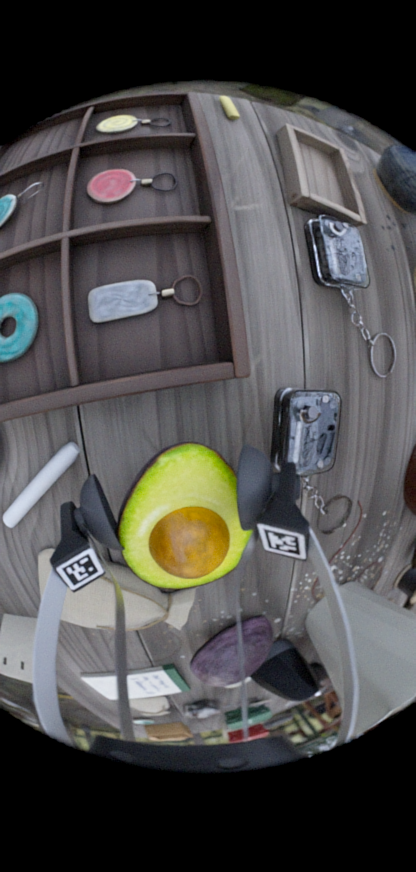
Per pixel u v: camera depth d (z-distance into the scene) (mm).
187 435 171
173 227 129
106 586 166
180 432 170
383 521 245
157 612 181
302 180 130
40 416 146
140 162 118
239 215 149
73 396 124
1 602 160
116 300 136
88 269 132
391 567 280
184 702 253
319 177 148
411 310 202
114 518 157
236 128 125
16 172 85
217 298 145
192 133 104
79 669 195
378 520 242
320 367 185
